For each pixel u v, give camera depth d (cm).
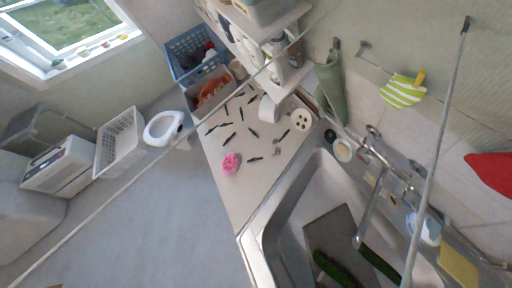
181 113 160.4
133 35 171.9
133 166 159.3
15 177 123.8
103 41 164.7
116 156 167.4
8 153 127.7
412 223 56.9
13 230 115.3
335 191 87.6
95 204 141.1
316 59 74.0
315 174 94.0
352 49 53.4
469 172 42.4
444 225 55.7
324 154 86.1
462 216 51.9
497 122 32.3
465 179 44.4
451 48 32.2
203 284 103.5
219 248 113.6
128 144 175.6
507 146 33.0
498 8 25.0
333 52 62.0
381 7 39.1
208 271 107.0
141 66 184.6
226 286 101.9
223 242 115.4
